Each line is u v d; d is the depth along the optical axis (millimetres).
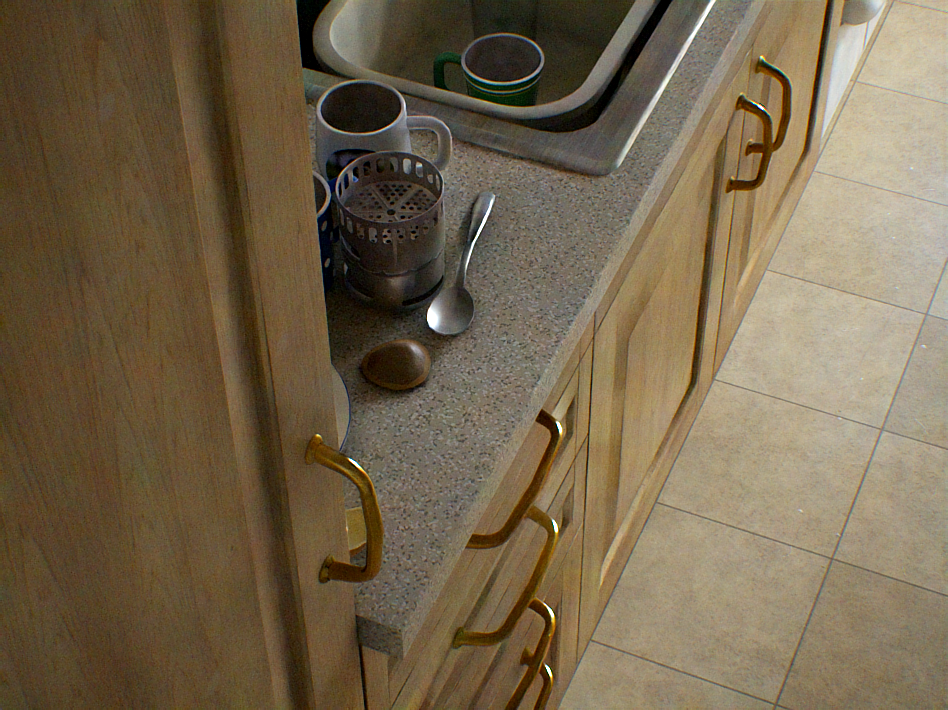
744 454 2678
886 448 2681
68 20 789
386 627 1396
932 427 2706
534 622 1973
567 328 1597
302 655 1315
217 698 1183
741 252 2520
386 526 1457
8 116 768
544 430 1768
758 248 2636
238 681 1209
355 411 1538
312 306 1134
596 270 1644
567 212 1695
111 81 837
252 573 1175
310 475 1217
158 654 1075
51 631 941
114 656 1020
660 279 2062
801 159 2762
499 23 2157
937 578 2525
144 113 874
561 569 2021
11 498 864
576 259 1654
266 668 1250
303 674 1331
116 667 1027
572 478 1940
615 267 1684
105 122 843
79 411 900
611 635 2473
